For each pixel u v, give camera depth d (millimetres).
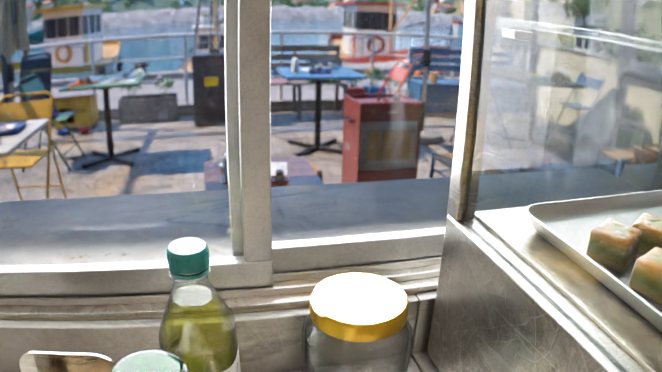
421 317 548
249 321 496
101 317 474
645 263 314
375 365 544
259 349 511
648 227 373
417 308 542
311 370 533
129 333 469
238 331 497
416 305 540
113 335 466
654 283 305
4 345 439
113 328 463
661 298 300
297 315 508
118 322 471
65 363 405
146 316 486
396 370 535
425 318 550
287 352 521
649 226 374
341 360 542
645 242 374
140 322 475
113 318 478
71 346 459
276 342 513
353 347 539
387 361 551
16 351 445
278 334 510
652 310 276
